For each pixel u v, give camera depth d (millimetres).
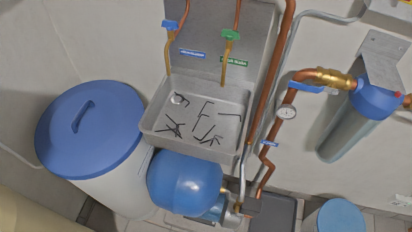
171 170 803
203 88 763
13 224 412
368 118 538
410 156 766
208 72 744
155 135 607
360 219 1013
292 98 591
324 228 998
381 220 1246
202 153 626
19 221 432
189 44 673
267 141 772
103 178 684
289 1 418
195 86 766
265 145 807
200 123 728
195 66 738
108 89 784
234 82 723
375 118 488
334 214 1036
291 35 535
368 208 1218
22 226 438
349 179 1030
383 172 903
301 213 1299
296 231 1237
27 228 453
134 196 919
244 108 765
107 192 782
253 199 942
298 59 610
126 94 777
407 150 746
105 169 630
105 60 842
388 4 355
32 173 814
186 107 765
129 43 740
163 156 839
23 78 688
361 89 486
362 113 501
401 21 426
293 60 618
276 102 745
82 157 630
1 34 562
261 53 626
